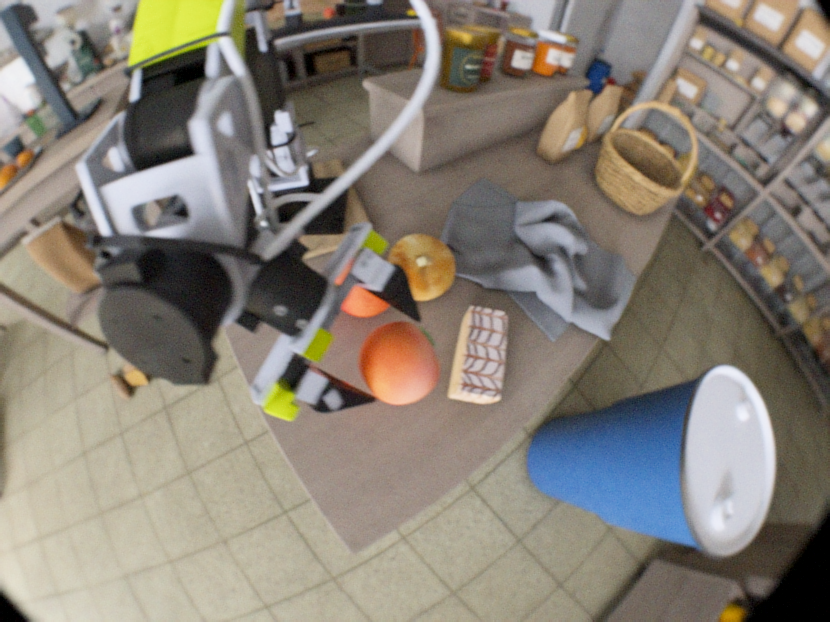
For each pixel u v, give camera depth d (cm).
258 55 21.7
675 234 149.6
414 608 53.3
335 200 44.1
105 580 39.9
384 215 44.9
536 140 61.0
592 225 45.3
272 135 29.5
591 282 38.0
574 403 93.9
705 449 25.9
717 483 21.8
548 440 75.2
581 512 68.8
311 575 59.9
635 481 34.0
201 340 9.6
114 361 97.4
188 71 13.6
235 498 73.6
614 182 46.4
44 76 34.4
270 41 21.5
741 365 91.3
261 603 51.0
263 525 69.2
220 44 11.3
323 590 56.8
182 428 85.8
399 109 44.6
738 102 86.1
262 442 86.7
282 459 83.8
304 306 17.9
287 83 239.6
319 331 18.5
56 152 42.8
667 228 152.4
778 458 52.9
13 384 77.6
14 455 56.3
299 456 25.8
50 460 62.9
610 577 50.1
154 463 75.8
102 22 109.1
